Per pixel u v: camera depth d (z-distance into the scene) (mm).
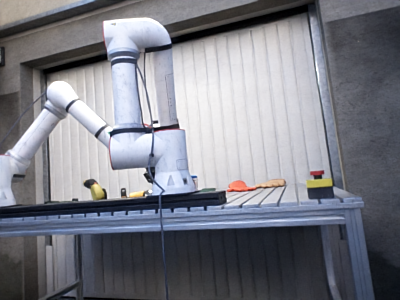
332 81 2006
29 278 2706
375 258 1837
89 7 2641
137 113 1110
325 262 2001
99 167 2820
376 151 1888
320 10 2086
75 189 2882
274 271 2254
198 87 2581
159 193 1040
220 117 2496
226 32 2547
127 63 1120
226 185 2427
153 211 1040
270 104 2377
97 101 2895
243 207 950
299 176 2260
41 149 3020
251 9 2329
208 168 2487
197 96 2585
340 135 1961
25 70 2960
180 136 1083
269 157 2341
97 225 1112
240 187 1787
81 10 2674
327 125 2212
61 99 1412
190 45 2644
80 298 2501
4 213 1259
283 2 2272
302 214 905
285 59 2371
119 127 1072
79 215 1127
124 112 1089
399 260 1797
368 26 1968
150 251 2582
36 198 2888
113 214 1101
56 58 2882
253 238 2323
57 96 1414
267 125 2368
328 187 914
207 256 2423
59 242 2884
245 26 2467
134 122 1093
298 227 2229
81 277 2543
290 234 2248
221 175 2448
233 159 2429
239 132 2433
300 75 2324
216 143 2485
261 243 2305
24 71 2947
